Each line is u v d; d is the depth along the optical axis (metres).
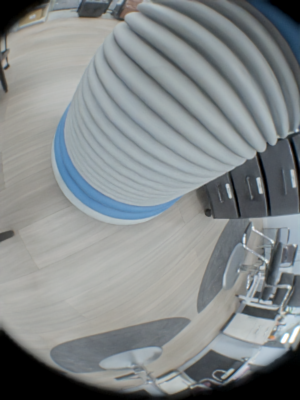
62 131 0.229
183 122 0.098
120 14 0.666
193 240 0.711
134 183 0.203
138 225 0.545
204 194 0.839
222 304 0.835
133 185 0.204
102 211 0.309
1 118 0.202
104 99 0.105
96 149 0.159
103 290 0.383
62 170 0.264
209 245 0.792
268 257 1.836
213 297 0.743
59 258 0.328
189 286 0.633
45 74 0.336
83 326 0.244
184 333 0.512
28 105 0.304
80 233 0.404
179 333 0.492
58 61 0.375
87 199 0.290
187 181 0.186
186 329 0.534
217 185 0.604
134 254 0.504
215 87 0.064
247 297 0.854
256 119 0.080
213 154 0.124
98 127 0.140
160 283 0.536
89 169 0.208
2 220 0.205
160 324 0.447
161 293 0.523
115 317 0.354
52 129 0.390
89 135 0.153
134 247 0.512
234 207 0.576
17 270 0.186
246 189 0.500
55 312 0.207
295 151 0.276
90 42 0.516
